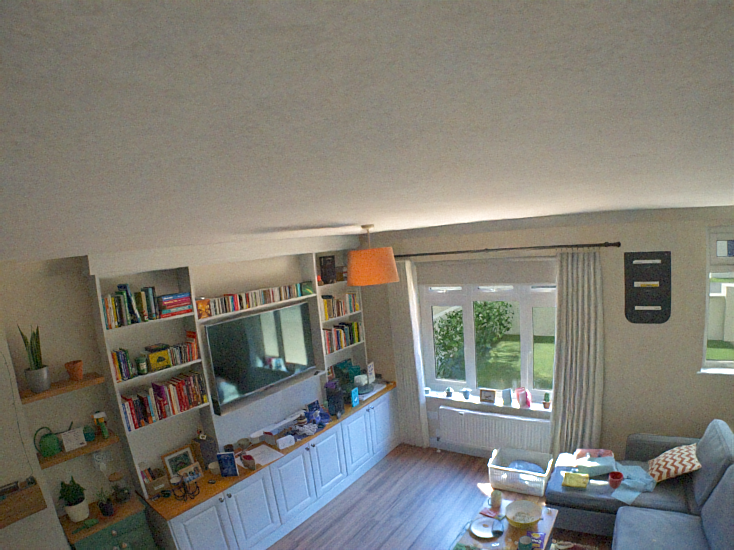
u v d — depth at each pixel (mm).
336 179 787
